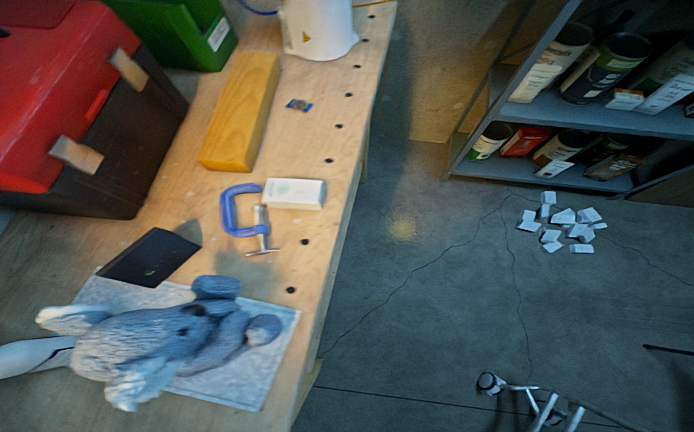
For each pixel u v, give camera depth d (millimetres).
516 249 1339
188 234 419
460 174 1362
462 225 1377
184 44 474
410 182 1456
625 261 1325
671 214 1412
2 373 259
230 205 422
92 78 328
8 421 336
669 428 1096
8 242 411
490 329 1213
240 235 402
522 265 1312
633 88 926
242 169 443
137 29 458
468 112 1275
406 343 1190
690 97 918
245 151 426
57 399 344
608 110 937
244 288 393
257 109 453
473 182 1461
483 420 1097
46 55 297
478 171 1345
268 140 479
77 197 334
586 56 894
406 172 1476
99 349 190
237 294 368
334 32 498
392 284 1274
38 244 411
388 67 1089
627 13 766
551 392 902
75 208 364
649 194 1358
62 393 346
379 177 1464
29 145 280
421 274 1292
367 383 1136
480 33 912
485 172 1343
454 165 1280
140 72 383
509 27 882
